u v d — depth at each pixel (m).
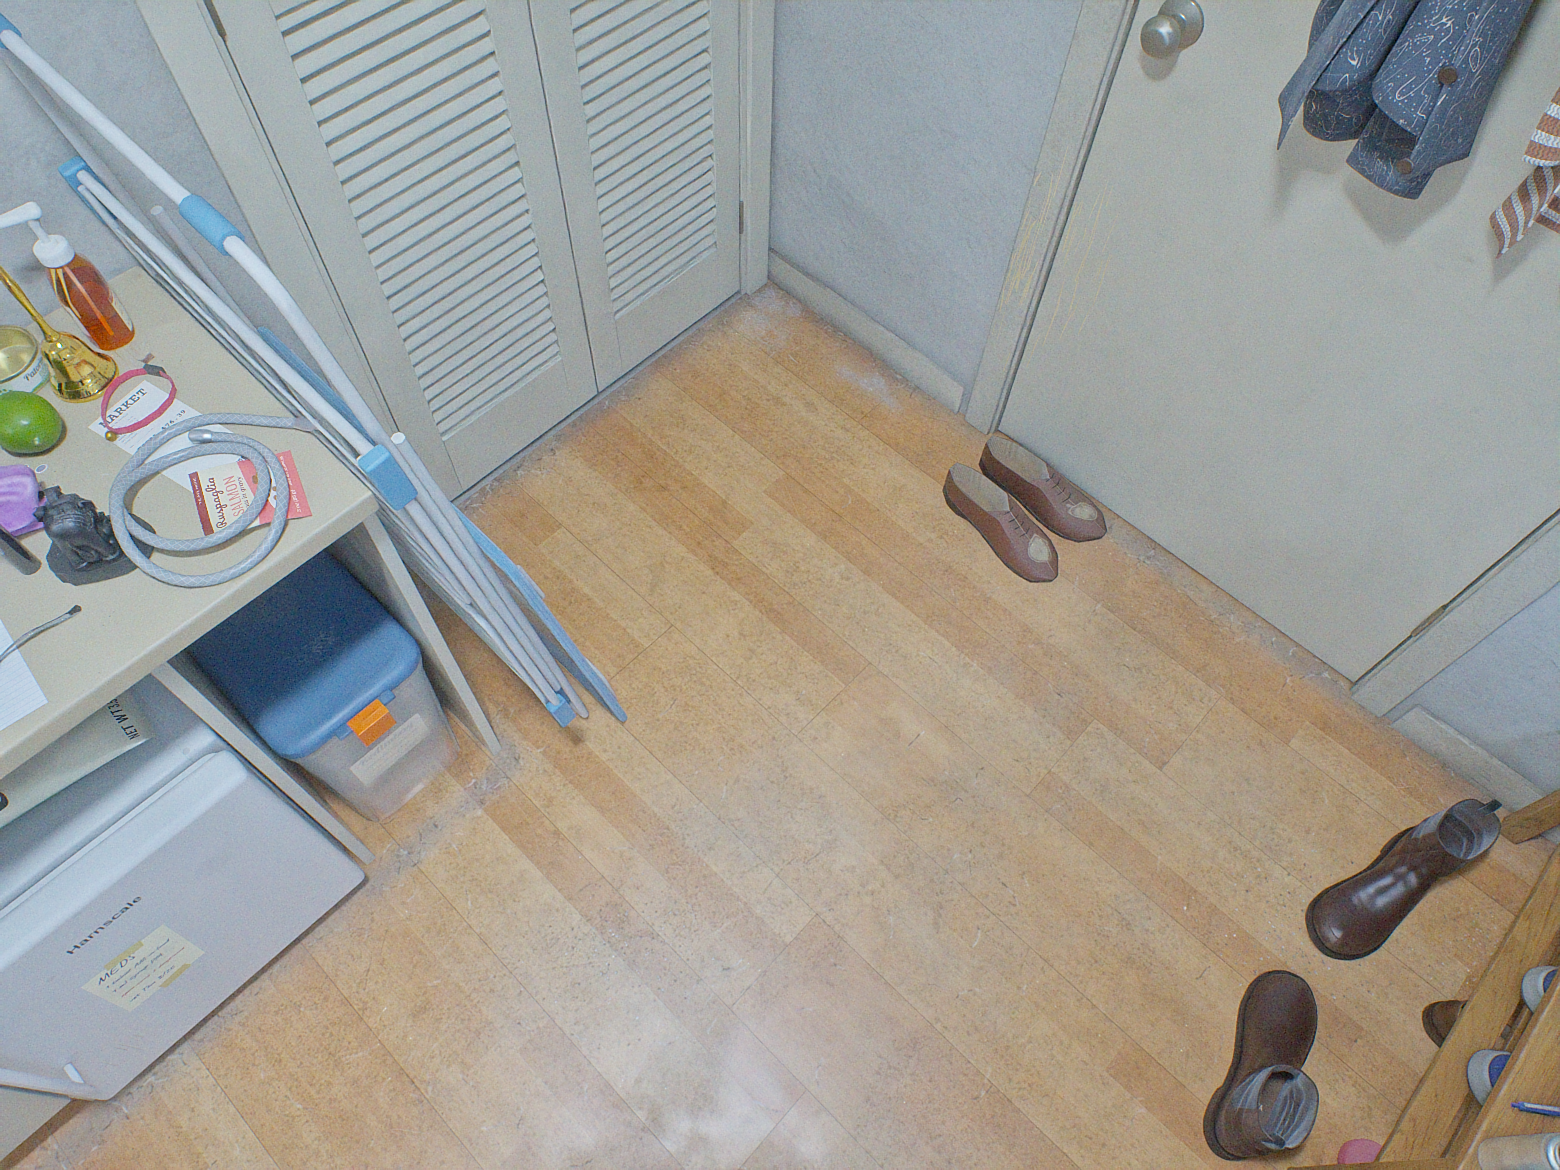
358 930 1.675
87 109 0.872
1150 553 2.066
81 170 1.149
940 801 1.807
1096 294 1.777
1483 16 1.000
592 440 2.162
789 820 1.783
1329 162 1.365
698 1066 1.592
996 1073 1.599
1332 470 1.664
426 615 1.404
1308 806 1.821
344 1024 1.607
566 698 1.858
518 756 1.825
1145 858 1.768
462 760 1.818
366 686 1.470
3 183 1.132
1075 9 1.469
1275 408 1.667
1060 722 1.885
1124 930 1.709
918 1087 1.587
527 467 2.124
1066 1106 1.580
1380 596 1.756
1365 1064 1.620
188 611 1.053
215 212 0.815
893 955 1.680
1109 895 1.736
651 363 2.267
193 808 1.244
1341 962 1.694
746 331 2.320
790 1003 1.640
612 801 1.790
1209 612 2.004
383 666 1.487
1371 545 1.703
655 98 1.805
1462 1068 1.431
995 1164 1.539
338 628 1.514
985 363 2.053
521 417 2.058
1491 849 1.793
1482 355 1.383
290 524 1.107
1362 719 1.904
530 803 1.784
